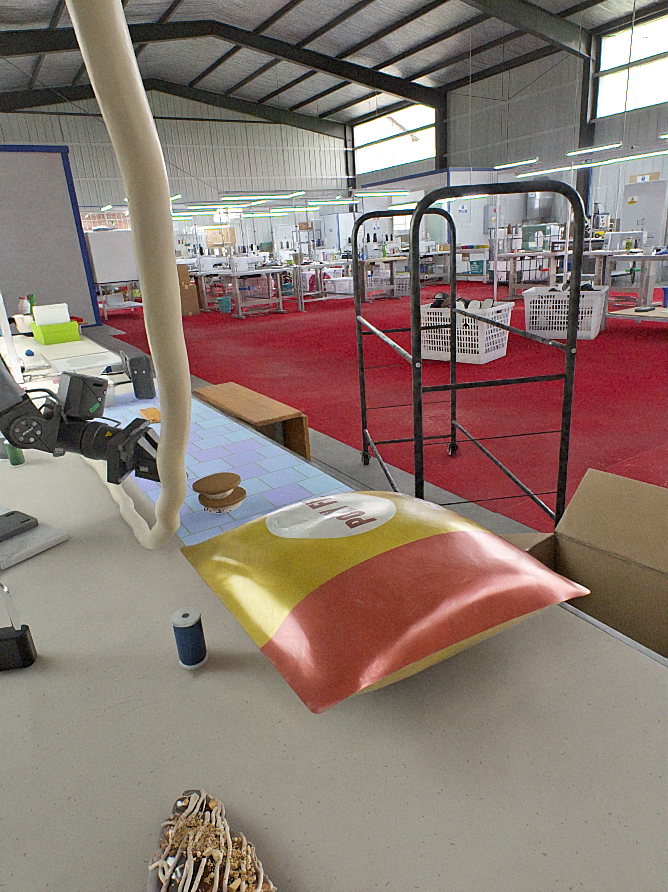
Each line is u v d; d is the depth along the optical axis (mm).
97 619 680
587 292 5827
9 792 466
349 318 8938
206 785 460
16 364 2014
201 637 586
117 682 577
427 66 16205
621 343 5709
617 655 566
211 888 336
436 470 2967
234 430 1347
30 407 840
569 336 1720
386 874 386
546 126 15234
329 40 14871
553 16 12691
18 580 776
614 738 475
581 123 14059
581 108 13968
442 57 15531
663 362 4843
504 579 549
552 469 2878
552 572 599
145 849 413
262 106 20164
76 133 17479
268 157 20772
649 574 1293
